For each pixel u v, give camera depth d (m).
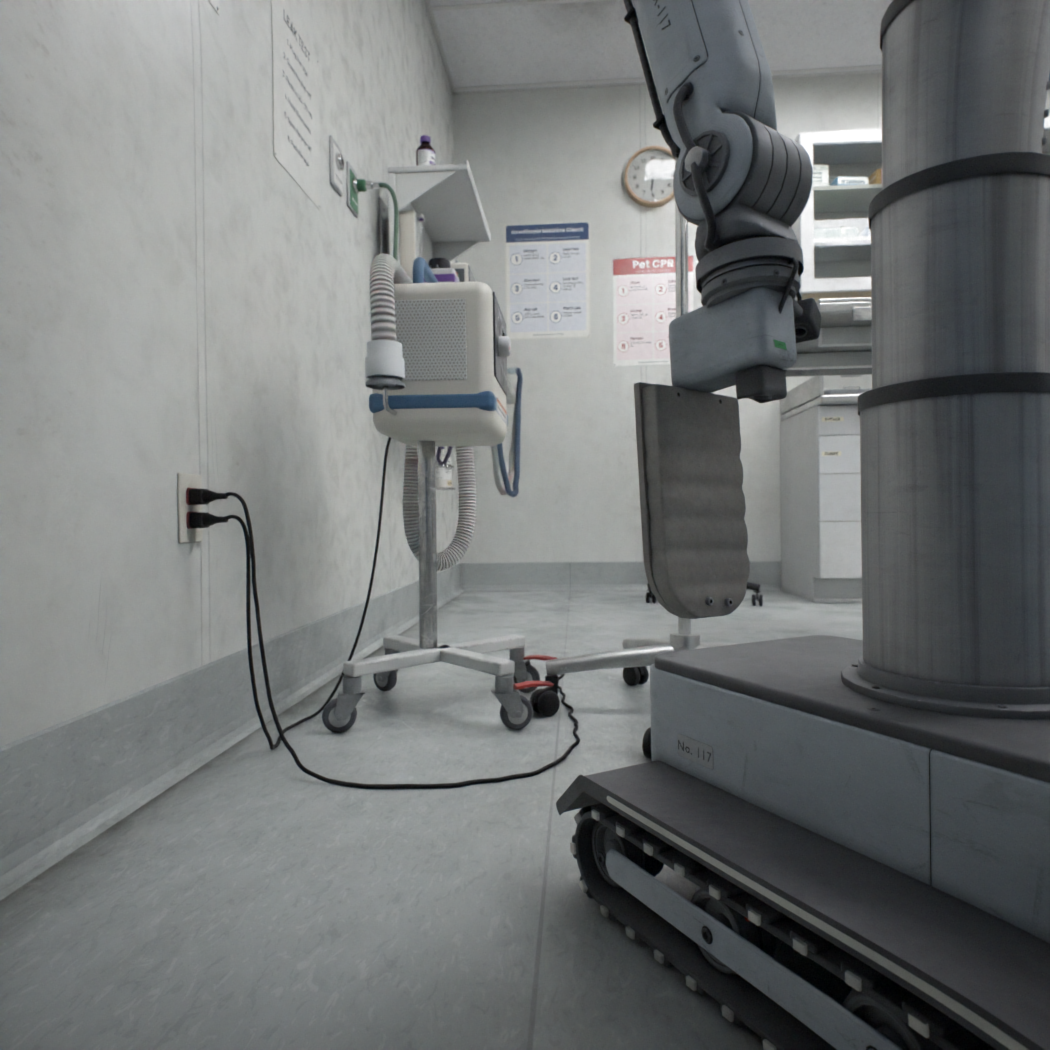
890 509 0.620
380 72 2.433
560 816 0.967
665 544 0.492
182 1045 0.562
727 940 0.583
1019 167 0.574
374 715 1.468
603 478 3.844
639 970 0.642
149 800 1.045
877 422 0.633
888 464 0.621
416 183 2.313
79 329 0.945
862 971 0.475
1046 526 0.570
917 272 0.606
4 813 0.814
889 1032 0.476
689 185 0.485
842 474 3.178
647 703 1.530
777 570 3.784
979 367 0.580
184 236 1.201
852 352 1.976
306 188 1.743
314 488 1.766
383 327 1.280
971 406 0.574
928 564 0.592
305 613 1.703
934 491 0.589
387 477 2.435
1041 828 0.456
